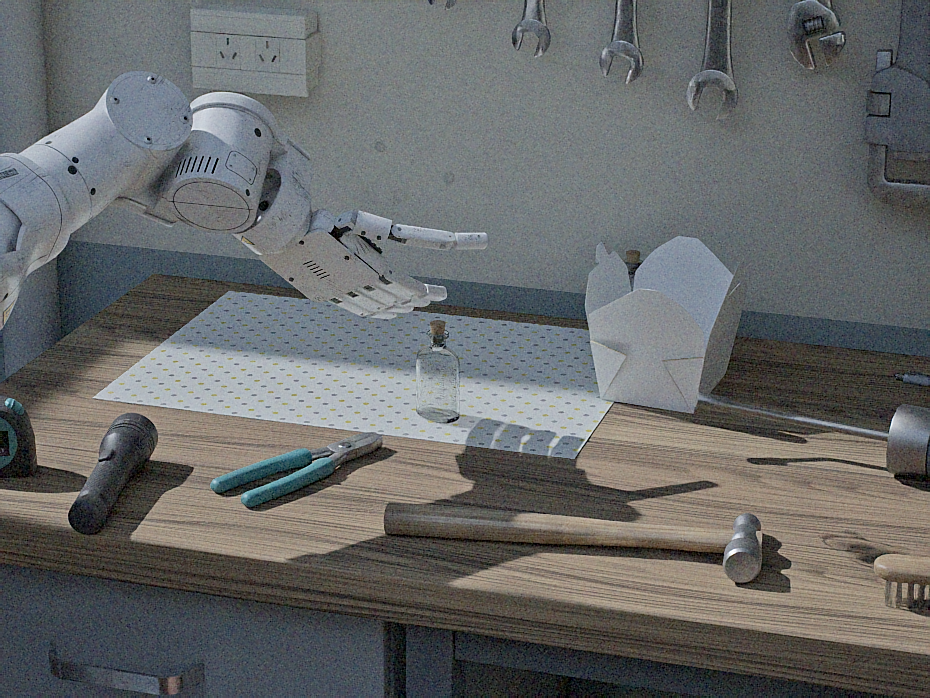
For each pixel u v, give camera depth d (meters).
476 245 2.027
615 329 2.160
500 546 1.899
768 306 2.379
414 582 1.843
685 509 1.970
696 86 2.280
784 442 2.109
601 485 2.017
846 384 2.247
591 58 2.350
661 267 2.277
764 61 2.297
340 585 1.864
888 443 2.009
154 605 1.973
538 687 2.439
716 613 1.787
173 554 1.903
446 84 2.406
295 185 1.994
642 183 2.377
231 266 2.552
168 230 2.561
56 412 2.171
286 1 2.430
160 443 2.102
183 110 1.938
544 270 2.441
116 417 2.160
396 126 2.439
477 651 1.886
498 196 2.430
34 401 2.197
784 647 1.763
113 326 2.395
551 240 2.428
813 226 2.337
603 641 1.809
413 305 2.124
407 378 2.255
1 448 2.011
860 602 1.805
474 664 2.187
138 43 2.498
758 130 2.322
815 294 2.360
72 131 1.884
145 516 1.952
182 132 1.927
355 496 1.993
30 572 2.001
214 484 1.992
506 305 2.468
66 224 1.845
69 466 2.051
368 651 1.923
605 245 2.411
